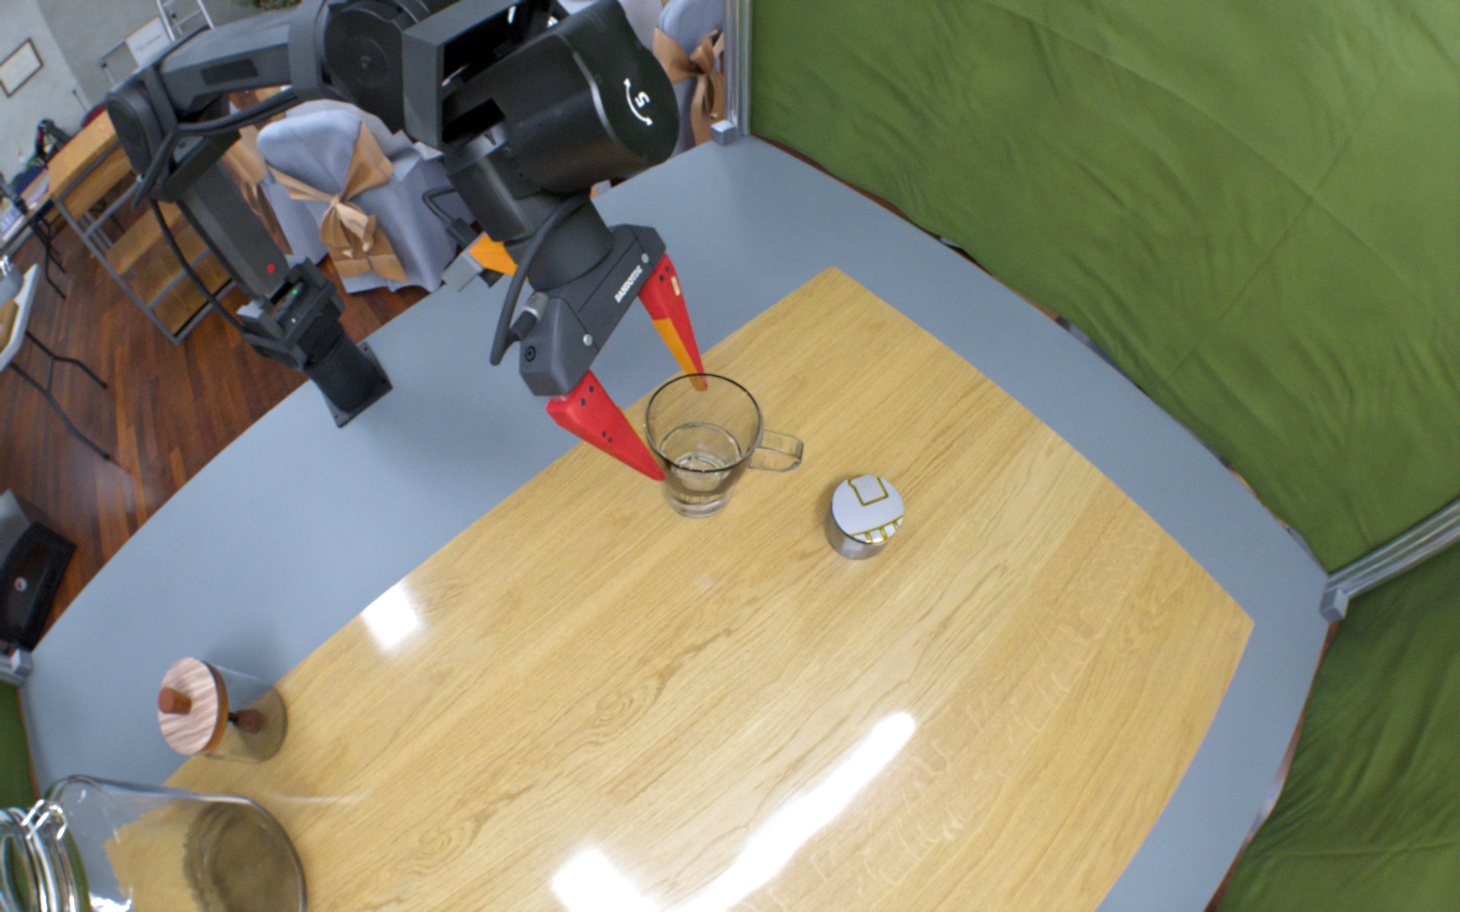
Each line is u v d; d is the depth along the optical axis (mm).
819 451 542
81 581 1334
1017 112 502
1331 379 365
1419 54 131
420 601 473
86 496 1520
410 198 1636
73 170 1098
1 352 978
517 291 242
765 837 377
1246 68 284
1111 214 495
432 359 615
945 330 620
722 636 458
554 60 178
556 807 389
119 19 2737
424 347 625
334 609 469
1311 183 288
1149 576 465
